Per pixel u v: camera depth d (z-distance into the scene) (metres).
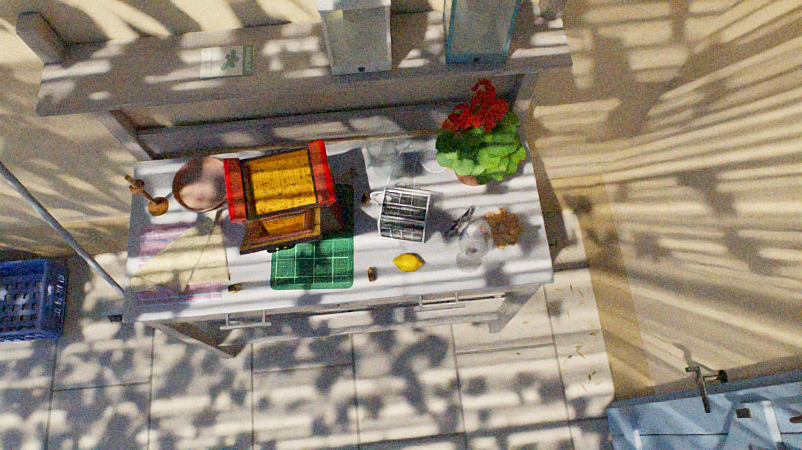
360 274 1.478
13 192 1.806
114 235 2.233
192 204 1.546
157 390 2.208
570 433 2.141
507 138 1.366
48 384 2.219
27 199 1.602
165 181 1.578
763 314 1.253
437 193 1.558
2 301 2.326
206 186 1.565
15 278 2.361
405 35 1.185
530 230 1.517
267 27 1.196
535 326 2.285
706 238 1.460
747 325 1.316
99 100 1.136
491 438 2.136
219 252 1.498
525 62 1.158
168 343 2.273
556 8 1.172
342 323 2.047
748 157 1.257
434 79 1.161
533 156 1.932
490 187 1.563
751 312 1.296
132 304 1.454
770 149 1.181
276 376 2.224
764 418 1.156
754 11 1.185
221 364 2.242
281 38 1.185
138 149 1.541
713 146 1.390
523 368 2.227
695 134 1.466
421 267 1.483
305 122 1.527
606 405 2.175
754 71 1.206
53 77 1.157
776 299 1.204
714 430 1.392
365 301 1.536
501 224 1.506
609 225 2.103
